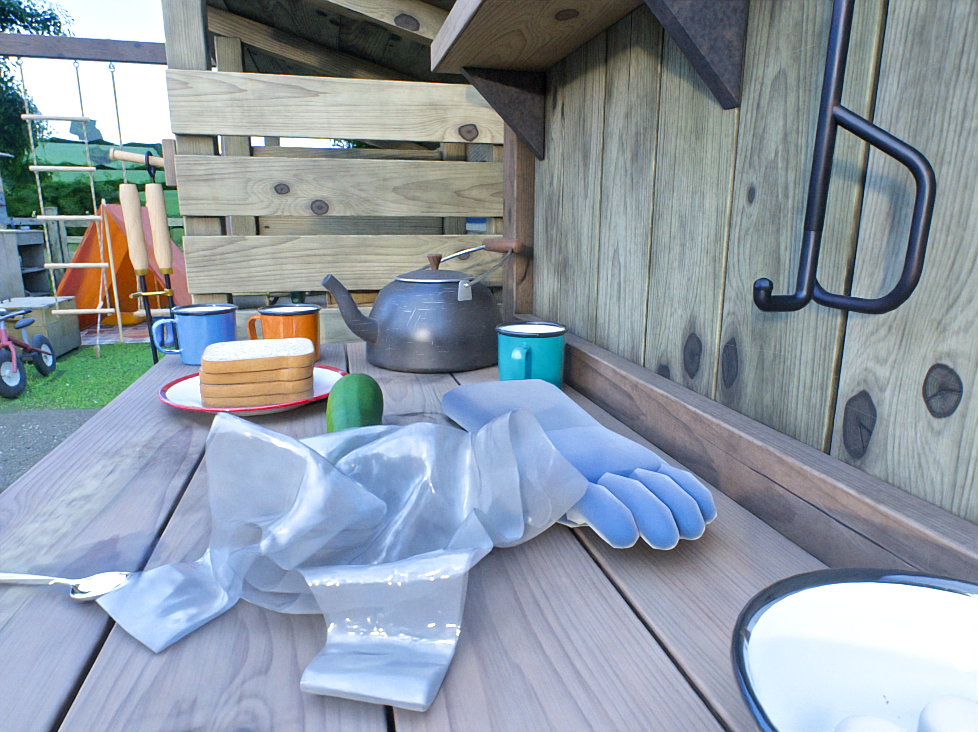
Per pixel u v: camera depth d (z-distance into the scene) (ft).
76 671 0.923
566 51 2.555
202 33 3.086
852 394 1.270
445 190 3.469
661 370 2.013
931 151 1.077
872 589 0.832
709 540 1.303
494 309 2.853
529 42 2.426
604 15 2.103
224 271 3.289
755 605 0.760
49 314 15.756
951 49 1.033
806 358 1.386
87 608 1.070
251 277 3.327
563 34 2.320
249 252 3.298
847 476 1.213
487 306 2.804
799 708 0.784
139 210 3.250
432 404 2.255
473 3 2.057
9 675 0.913
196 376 2.404
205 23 3.150
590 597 1.106
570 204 2.698
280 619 1.044
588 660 0.948
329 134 3.265
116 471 1.650
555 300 2.947
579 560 1.226
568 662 0.944
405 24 3.306
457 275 2.828
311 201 3.316
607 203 2.341
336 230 5.021
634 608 1.092
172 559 1.227
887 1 1.161
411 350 2.676
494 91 2.864
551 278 2.985
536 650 0.970
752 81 1.512
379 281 3.491
